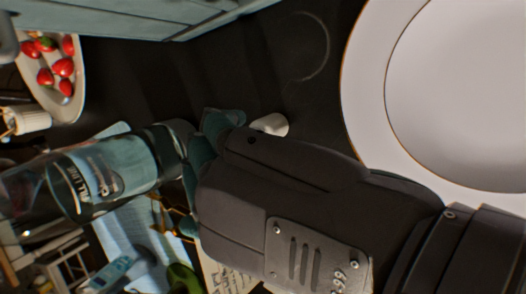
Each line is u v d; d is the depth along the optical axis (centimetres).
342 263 8.8
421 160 24.2
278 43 29.5
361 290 8.7
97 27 23.5
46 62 51.0
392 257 8.2
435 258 7.2
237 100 34.0
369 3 22.8
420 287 7.0
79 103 46.5
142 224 51.8
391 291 7.7
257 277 11.9
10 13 17.5
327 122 29.5
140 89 41.8
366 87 24.7
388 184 9.4
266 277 11.5
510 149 21.7
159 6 22.6
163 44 37.1
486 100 21.7
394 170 25.4
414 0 21.3
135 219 52.4
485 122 22.1
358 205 9.1
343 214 9.1
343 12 25.7
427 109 23.8
